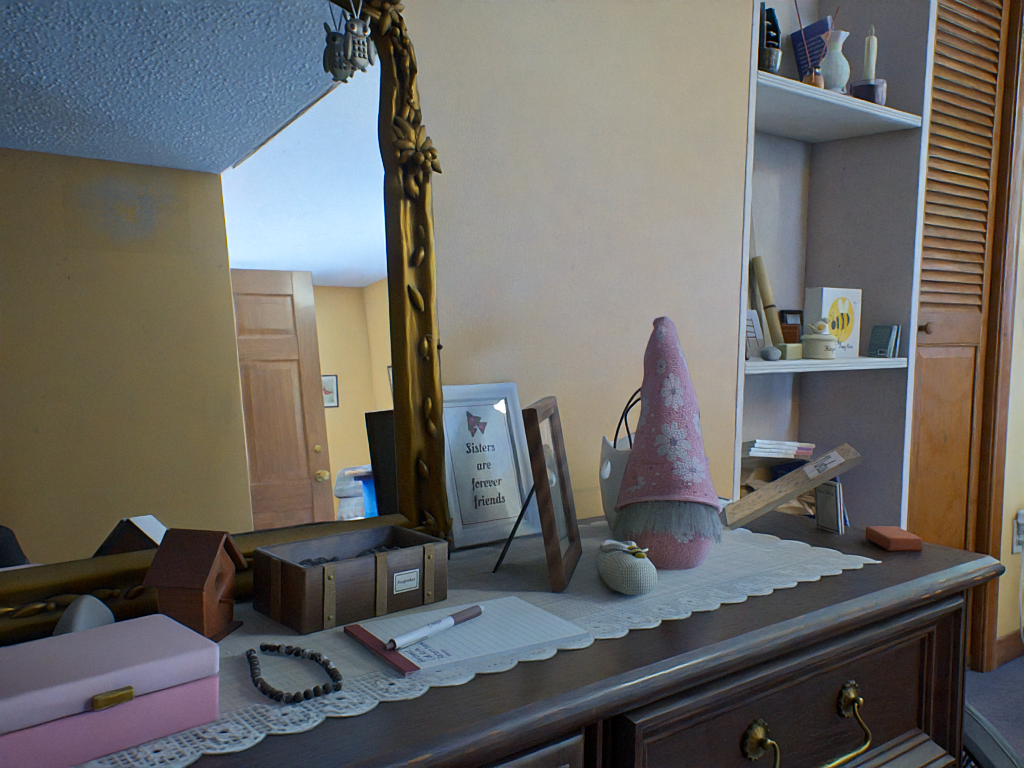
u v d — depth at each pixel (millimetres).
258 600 917
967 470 2852
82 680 610
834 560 1164
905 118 1913
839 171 2099
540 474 996
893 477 2024
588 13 1345
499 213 1267
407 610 934
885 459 2036
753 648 884
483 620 891
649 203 1454
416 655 798
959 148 2669
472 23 1217
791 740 1003
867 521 2074
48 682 605
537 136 1301
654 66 1439
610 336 1420
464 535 1178
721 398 1603
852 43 2068
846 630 1001
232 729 666
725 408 1611
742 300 1620
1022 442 3003
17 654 653
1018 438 2982
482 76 1233
